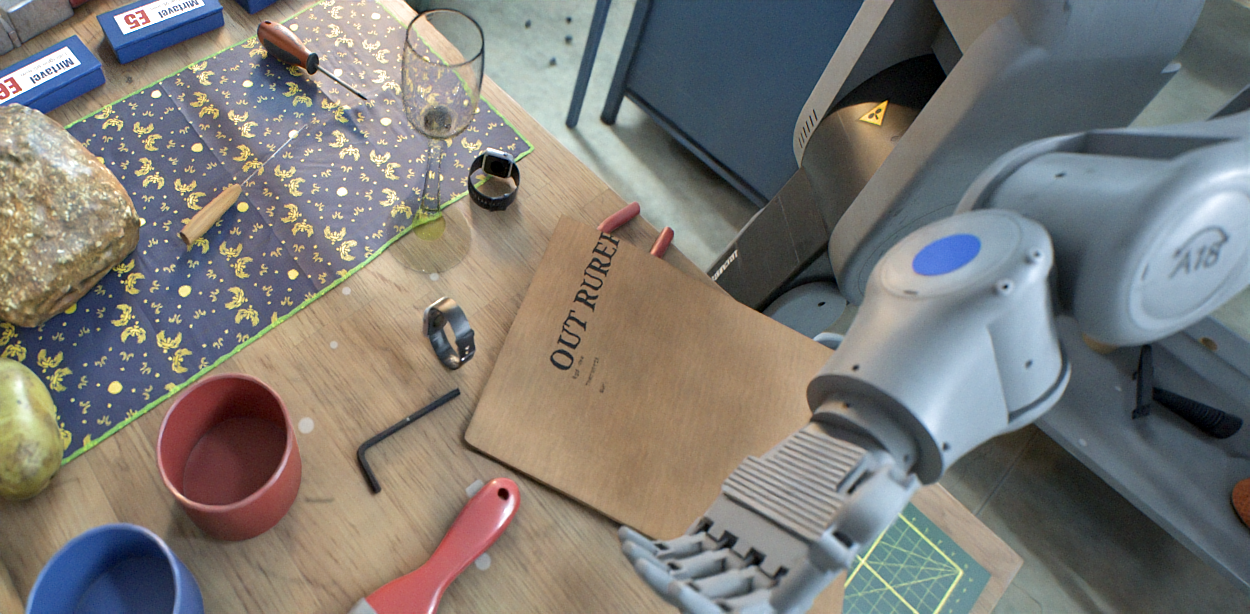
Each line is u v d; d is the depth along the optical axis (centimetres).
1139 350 127.0
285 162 55.0
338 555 40.2
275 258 50.3
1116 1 39.7
